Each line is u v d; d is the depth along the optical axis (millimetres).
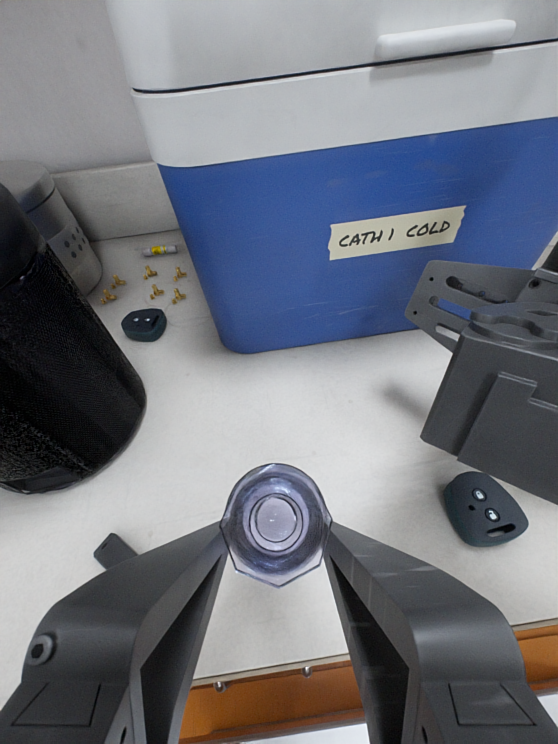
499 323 110
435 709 52
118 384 262
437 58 173
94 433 247
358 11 156
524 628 191
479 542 207
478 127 202
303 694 668
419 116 192
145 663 84
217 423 296
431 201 236
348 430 281
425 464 257
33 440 213
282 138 191
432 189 229
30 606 218
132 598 65
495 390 99
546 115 200
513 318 110
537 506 231
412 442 269
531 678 656
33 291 181
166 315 401
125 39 161
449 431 115
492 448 105
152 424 301
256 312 300
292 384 318
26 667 55
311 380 319
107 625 58
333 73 172
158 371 343
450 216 247
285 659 190
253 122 184
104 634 57
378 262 273
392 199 231
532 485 101
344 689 667
